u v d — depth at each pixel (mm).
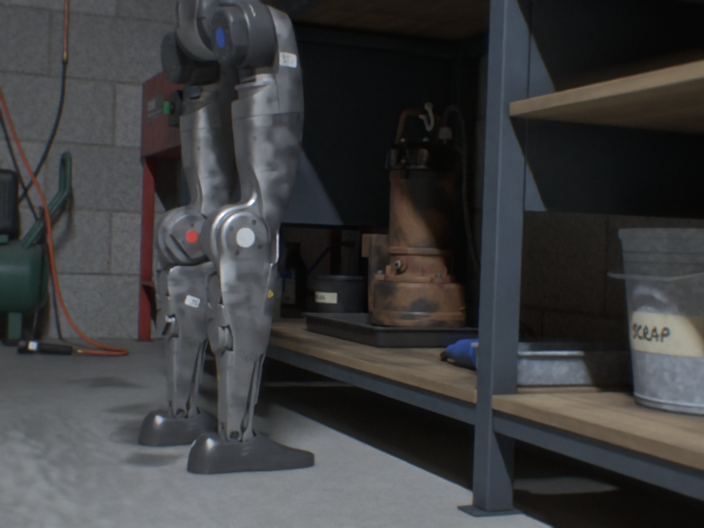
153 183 3781
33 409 2175
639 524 1398
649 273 1311
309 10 2191
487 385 1423
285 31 1637
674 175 1517
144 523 1317
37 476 1559
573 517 1424
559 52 1440
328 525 1338
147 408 2240
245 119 1632
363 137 2594
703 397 1279
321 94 2550
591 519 1416
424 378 1594
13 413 2117
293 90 1647
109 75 3792
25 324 3706
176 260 1838
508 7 1410
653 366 1320
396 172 2207
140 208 3845
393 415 2261
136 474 1596
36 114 3701
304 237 3804
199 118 1827
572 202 1453
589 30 1457
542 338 2391
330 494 1508
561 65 1441
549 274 2367
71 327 3764
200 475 1604
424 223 2182
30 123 3695
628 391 1549
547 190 1438
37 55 3697
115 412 2173
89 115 3769
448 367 1738
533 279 2426
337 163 2570
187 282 1831
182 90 3164
